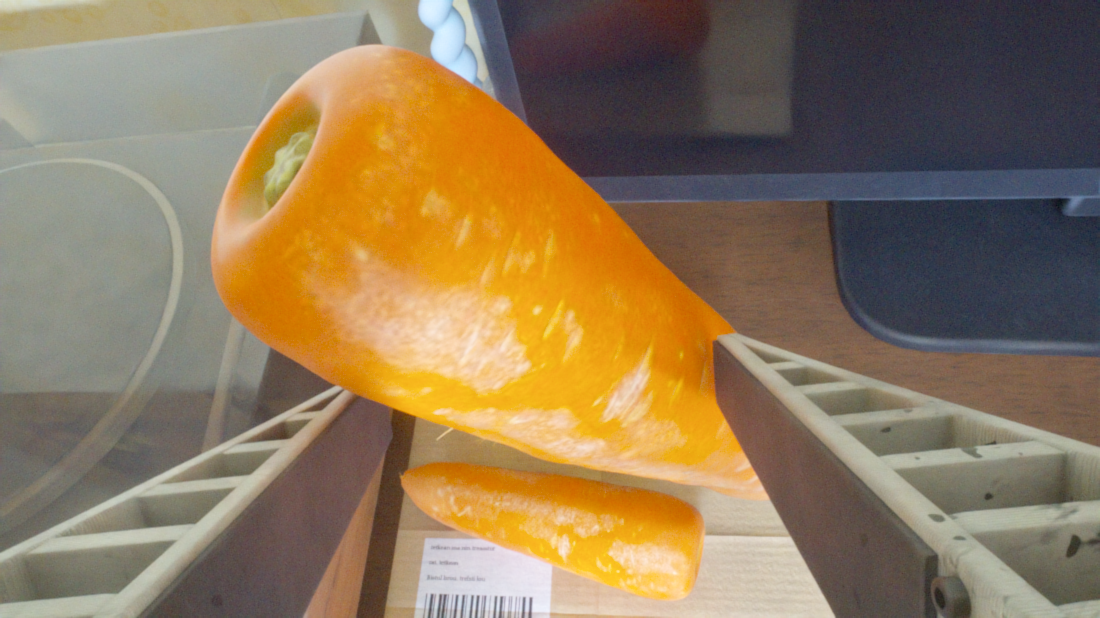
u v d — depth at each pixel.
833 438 0.079
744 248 0.482
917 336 0.415
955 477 0.071
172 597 0.065
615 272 0.116
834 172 0.404
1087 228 0.431
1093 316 0.403
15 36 0.593
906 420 0.083
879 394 0.094
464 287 0.096
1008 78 0.336
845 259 0.448
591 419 0.123
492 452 0.434
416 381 0.103
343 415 0.115
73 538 0.077
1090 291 0.410
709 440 0.148
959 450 0.073
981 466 0.070
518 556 0.399
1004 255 0.431
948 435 0.084
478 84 0.487
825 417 0.086
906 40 0.326
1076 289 0.413
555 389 0.114
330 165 0.089
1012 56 0.326
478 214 0.095
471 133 0.096
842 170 0.401
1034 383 0.403
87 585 0.075
